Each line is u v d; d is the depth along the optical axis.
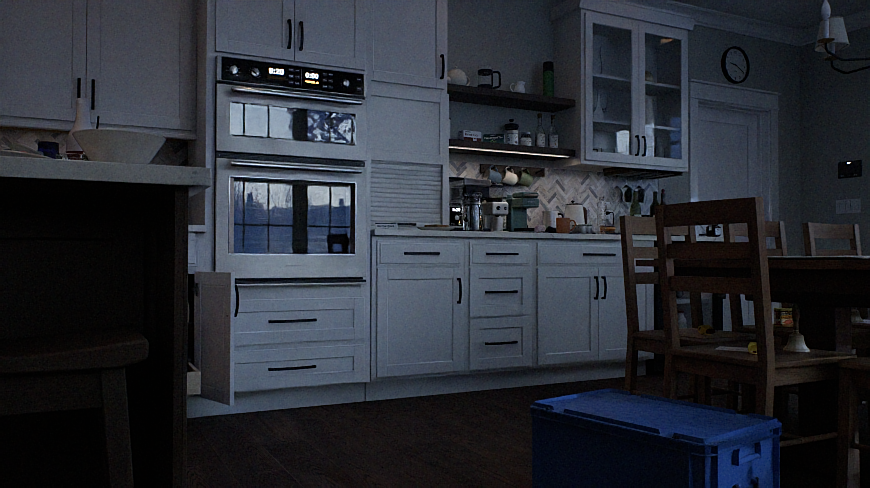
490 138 4.653
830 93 5.982
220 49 3.389
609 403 2.184
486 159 4.782
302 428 3.187
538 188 4.960
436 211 4.160
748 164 6.081
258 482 2.418
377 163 4.000
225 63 3.376
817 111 6.086
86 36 3.692
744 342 2.634
